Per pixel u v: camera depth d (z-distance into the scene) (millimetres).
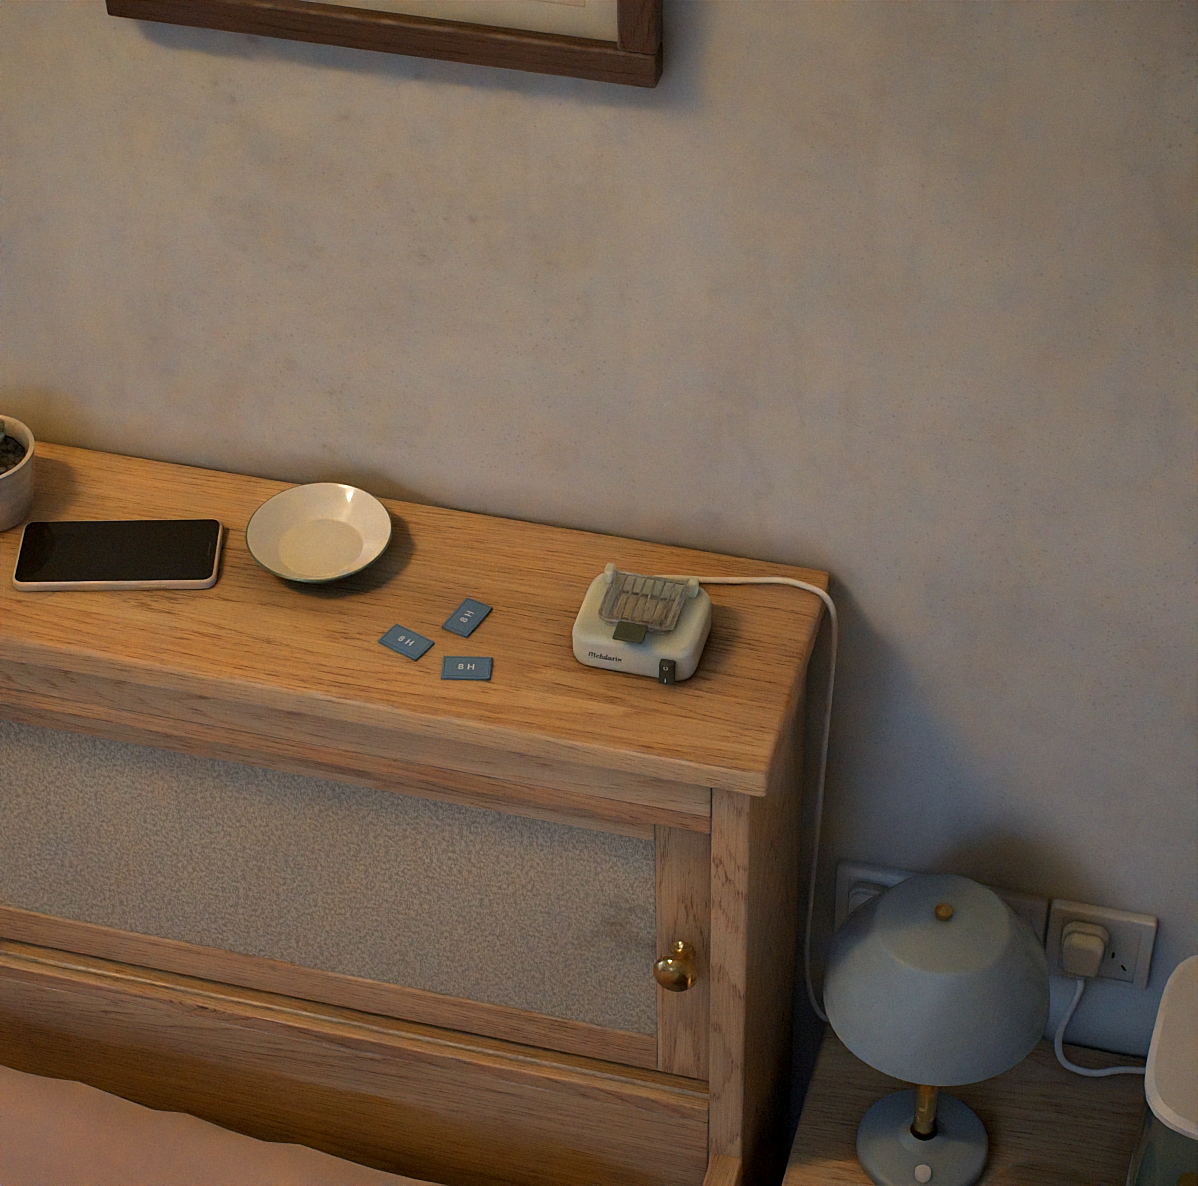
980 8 1808
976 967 2139
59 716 2223
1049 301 1944
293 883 2290
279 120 2013
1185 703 2155
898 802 2308
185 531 2186
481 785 2111
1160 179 1857
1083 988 2362
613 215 1992
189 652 2104
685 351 2056
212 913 2344
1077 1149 2363
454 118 1972
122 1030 2443
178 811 2267
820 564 2158
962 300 1962
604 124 1943
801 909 2425
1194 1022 2175
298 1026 2373
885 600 2165
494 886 2227
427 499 2221
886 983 2152
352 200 2044
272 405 2197
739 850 2085
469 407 2146
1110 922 2323
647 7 1846
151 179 2079
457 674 2077
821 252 1966
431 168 2006
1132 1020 2409
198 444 2246
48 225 2135
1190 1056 2152
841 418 2059
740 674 2075
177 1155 2270
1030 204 1896
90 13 1994
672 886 2167
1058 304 1943
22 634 2121
